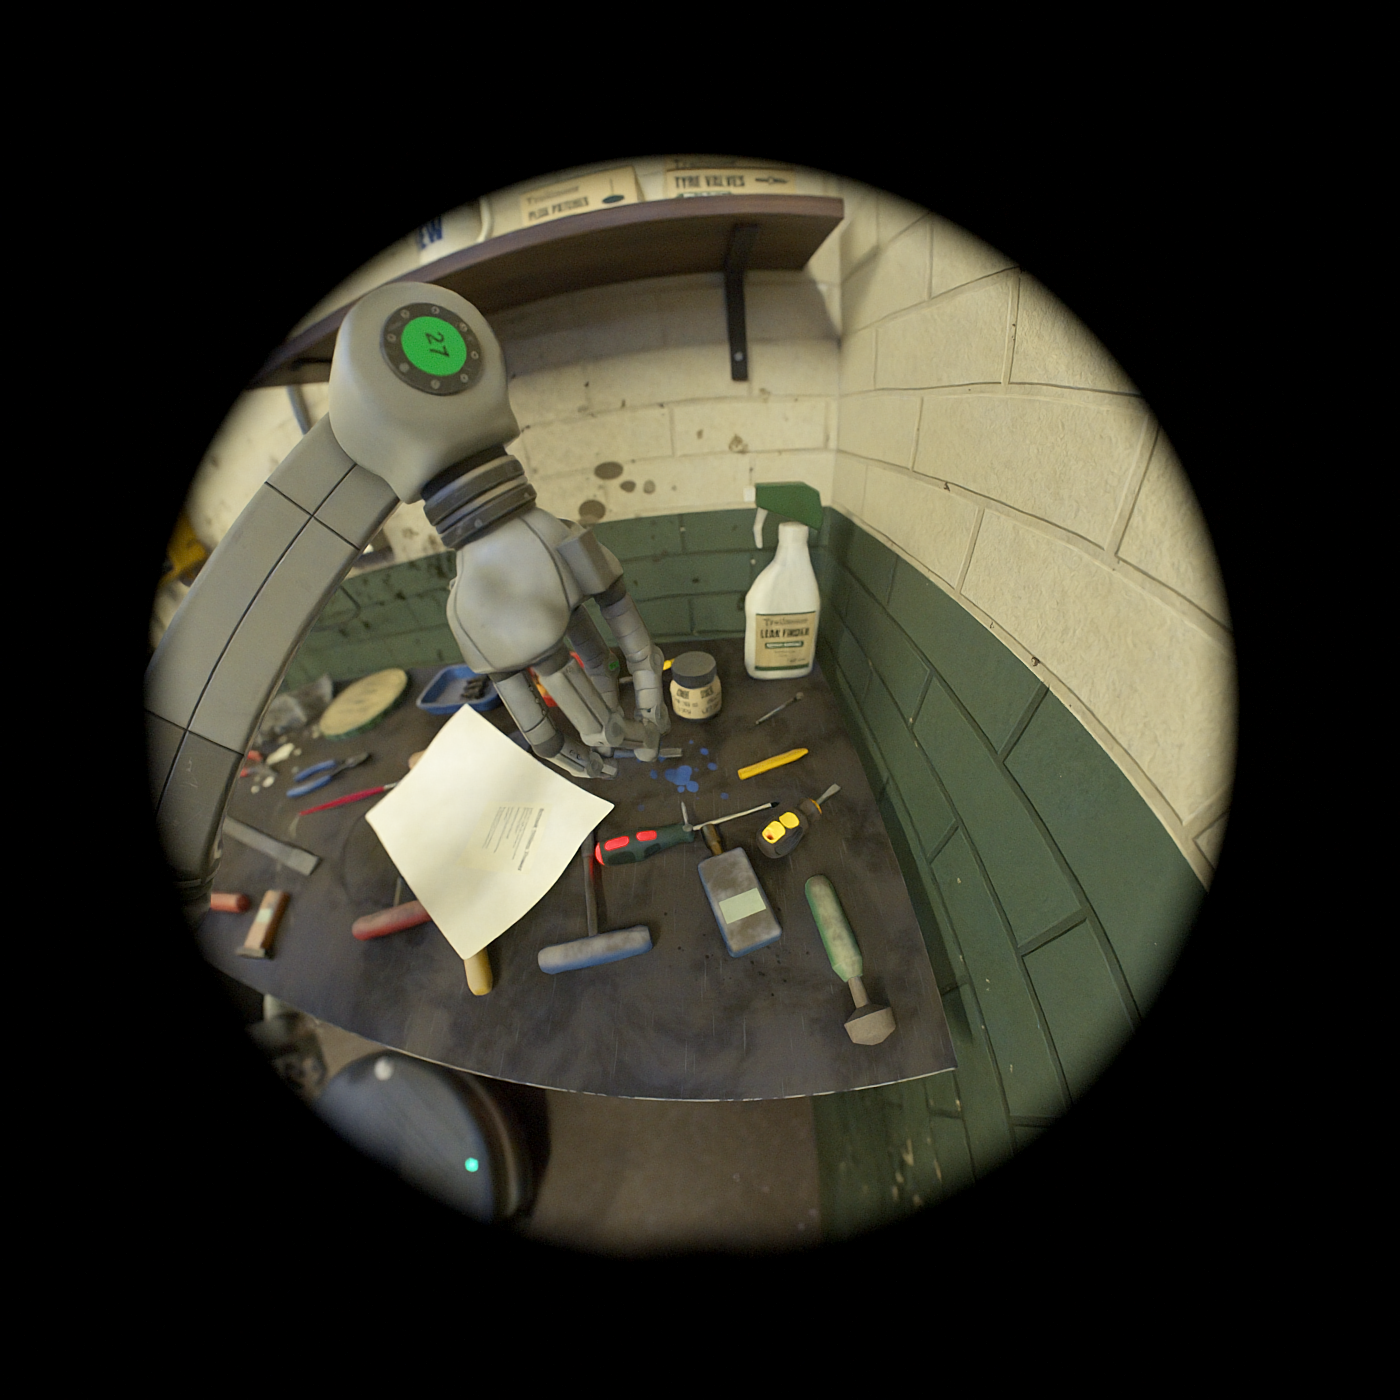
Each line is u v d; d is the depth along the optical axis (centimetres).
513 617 17.0
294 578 14.2
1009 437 17.3
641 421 45.7
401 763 49.2
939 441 24.5
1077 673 15.6
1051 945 16.2
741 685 55.9
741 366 40.3
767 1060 22.2
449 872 34.8
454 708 55.7
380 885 34.4
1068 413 12.6
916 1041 21.4
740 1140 65.8
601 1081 21.7
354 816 41.9
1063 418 13.0
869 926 28.8
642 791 42.6
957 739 27.6
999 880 21.9
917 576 31.8
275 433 39.3
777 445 47.6
